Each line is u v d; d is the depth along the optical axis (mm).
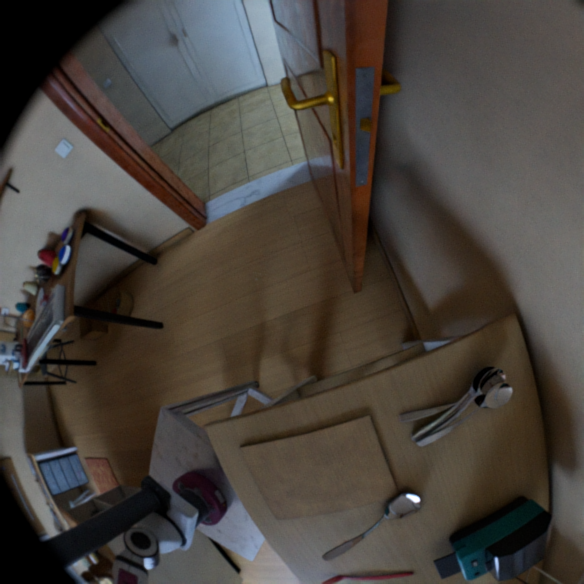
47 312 419
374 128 259
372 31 112
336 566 289
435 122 375
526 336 380
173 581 370
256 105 1533
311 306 1235
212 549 846
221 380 1170
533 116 174
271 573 924
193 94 1259
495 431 338
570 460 269
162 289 1253
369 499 317
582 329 237
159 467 444
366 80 177
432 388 352
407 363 359
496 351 360
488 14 89
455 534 293
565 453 287
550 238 255
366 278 1258
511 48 117
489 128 260
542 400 359
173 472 444
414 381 354
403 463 332
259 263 1273
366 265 1269
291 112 1494
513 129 219
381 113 563
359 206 454
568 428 283
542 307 317
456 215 479
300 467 327
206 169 1405
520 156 237
